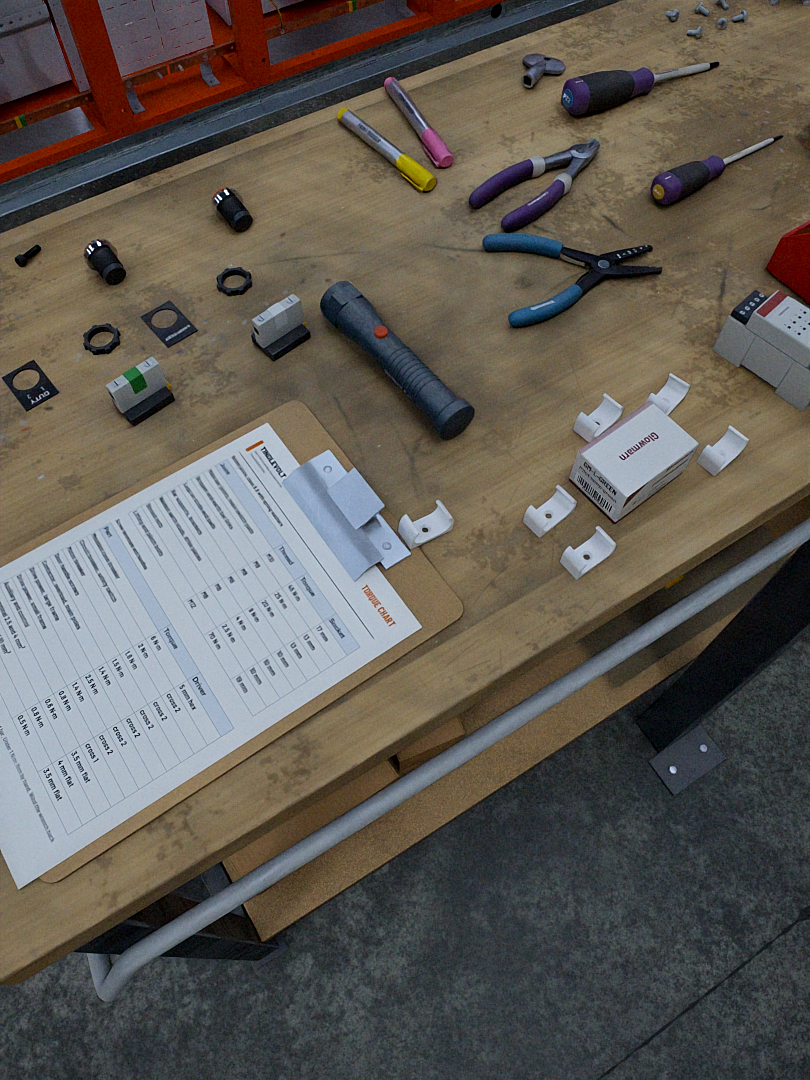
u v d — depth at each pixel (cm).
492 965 125.5
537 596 57.1
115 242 73.9
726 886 130.8
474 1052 119.9
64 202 208.3
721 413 64.6
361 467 62.2
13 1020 121.7
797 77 86.2
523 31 244.7
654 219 75.3
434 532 58.9
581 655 128.7
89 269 72.3
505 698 125.4
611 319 69.4
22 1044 120.1
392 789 59.9
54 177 209.2
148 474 61.9
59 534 59.1
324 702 53.1
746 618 98.5
